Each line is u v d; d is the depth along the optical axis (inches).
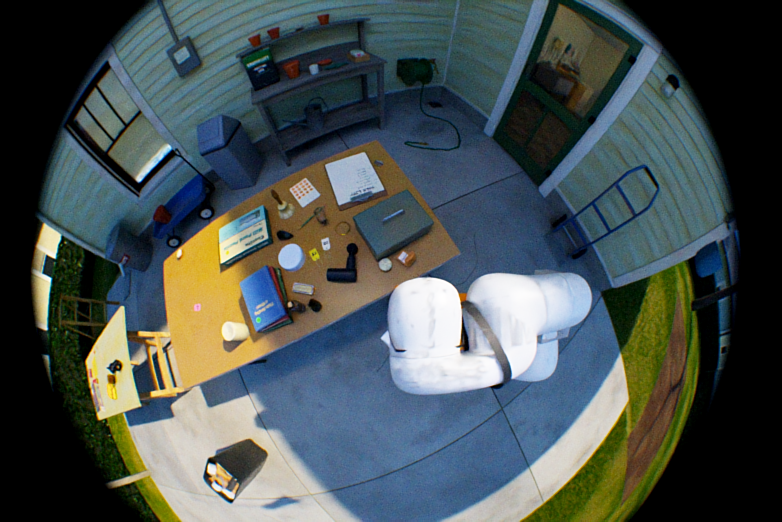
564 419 42.69
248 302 25.07
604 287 54.50
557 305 7.09
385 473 40.91
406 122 83.29
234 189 70.57
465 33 50.30
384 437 45.21
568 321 7.28
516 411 46.10
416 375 6.60
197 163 59.41
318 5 30.11
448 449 43.37
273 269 27.97
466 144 79.14
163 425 36.49
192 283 29.02
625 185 33.12
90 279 51.27
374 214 29.40
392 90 79.86
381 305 57.33
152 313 53.11
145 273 58.99
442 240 31.71
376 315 56.44
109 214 34.46
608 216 44.64
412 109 87.56
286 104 63.91
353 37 48.12
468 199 69.02
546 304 7.09
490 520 29.68
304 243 31.47
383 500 36.90
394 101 87.09
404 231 28.55
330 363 52.03
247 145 60.90
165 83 22.84
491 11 31.97
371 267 30.27
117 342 21.81
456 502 35.40
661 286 55.51
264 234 29.86
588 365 48.50
